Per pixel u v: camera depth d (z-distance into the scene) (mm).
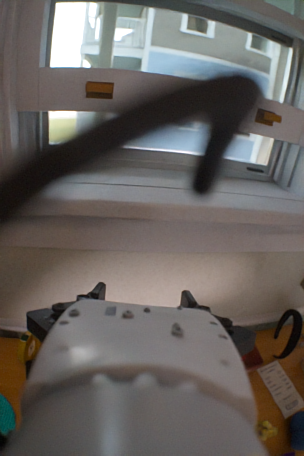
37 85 313
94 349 83
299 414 355
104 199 317
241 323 609
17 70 294
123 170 478
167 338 98
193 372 57
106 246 413
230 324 157
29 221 369
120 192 344
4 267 434
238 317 623
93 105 345
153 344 90
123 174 455
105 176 399
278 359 539
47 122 435
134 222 394
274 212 357
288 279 566
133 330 103
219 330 116
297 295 619
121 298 515
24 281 459
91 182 368
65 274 460
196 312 144
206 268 496
